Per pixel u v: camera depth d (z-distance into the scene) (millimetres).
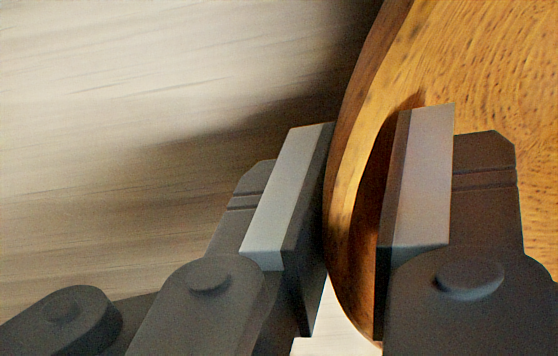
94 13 73
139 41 77
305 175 59
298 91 84
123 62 80
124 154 97
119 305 60
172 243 121
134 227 116
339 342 164
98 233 118
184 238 119
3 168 101
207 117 89
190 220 113
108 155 97
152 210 110
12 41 78
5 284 139
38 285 139
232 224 63
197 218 112
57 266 130
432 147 54
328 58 78
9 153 97
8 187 106
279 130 91
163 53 78
